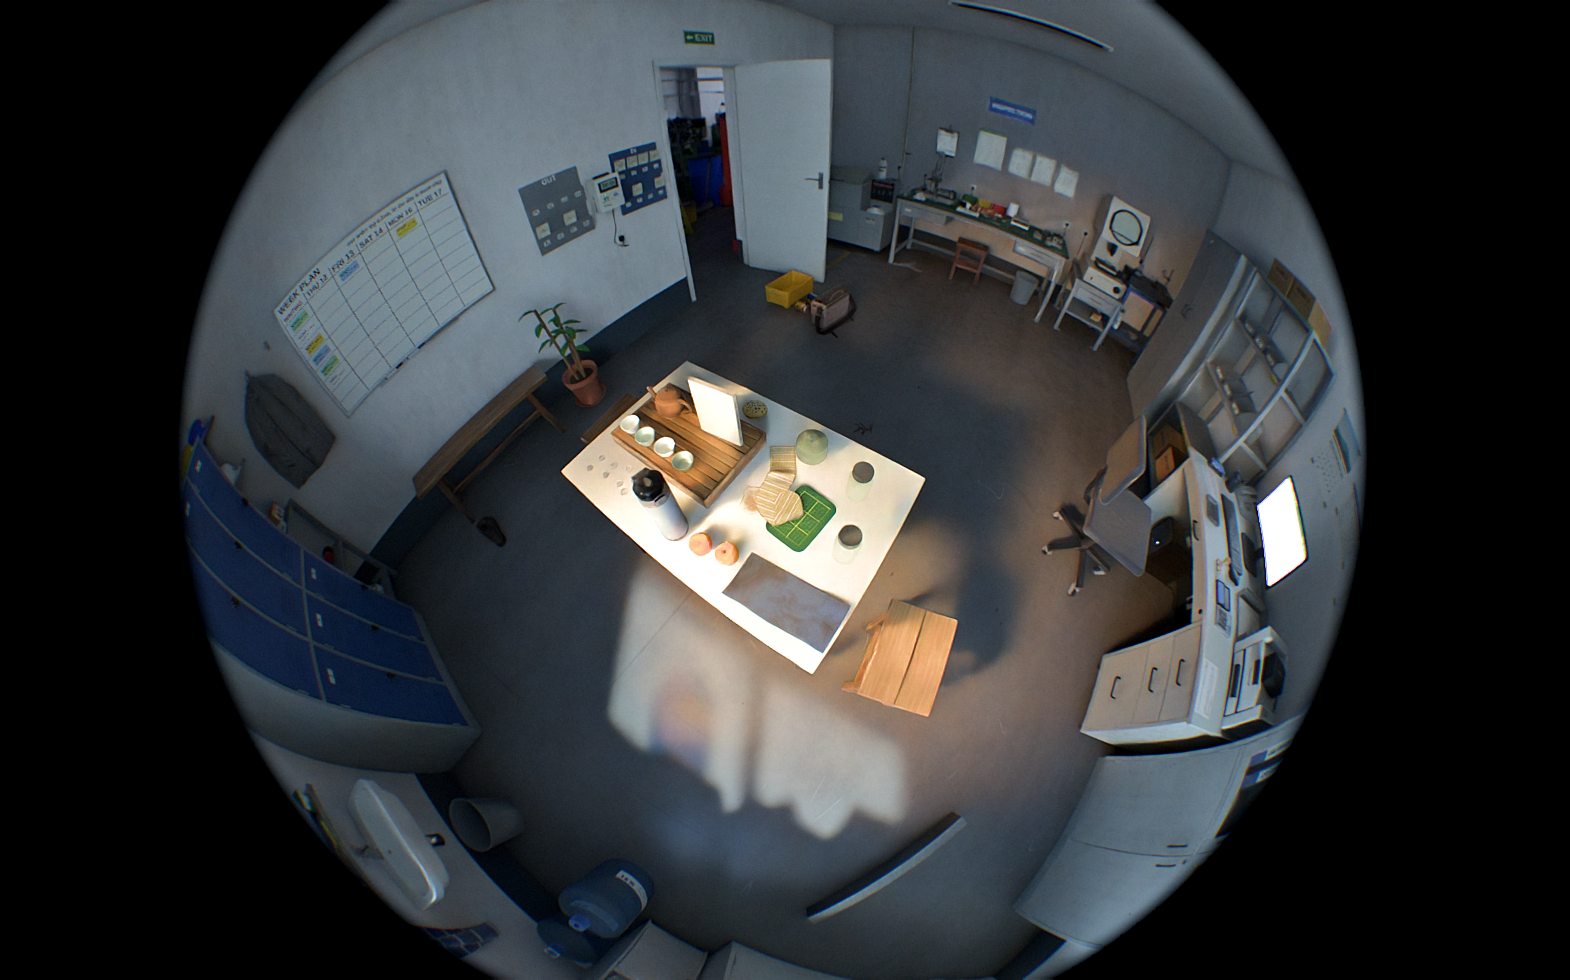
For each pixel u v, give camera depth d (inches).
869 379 93.10
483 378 69.87
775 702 49.93
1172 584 50.62
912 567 62.81
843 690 50.60
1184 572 44.85
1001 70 64.66
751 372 95.91
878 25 72.55
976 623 55.15
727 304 118.33
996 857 26.91
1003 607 56.21
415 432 57.97
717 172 184.34
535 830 31.31
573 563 64.76
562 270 74.81
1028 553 62.04
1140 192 63.45
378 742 19.48
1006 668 49.28
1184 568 44.51
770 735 46.58
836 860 32.13
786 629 31.29
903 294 121.43
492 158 43.50
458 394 65.32
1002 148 91.19
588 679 51.28
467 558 64.18
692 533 37.59
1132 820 14.29
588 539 68.01
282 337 19.80
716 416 39.70
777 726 47.47
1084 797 28.70
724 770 42.93
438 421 62.84
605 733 45.62
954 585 59.96
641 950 13.60
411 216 36.01
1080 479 71.52
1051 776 34.57
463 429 65.91
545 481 76.88
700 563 35.56
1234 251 27.66
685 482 39.32
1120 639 47.12
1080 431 80.78
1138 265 83.76
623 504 39.86
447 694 41.05
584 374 85.60
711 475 39.78
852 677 51.82
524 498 74.08
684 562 35.64
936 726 45.16
